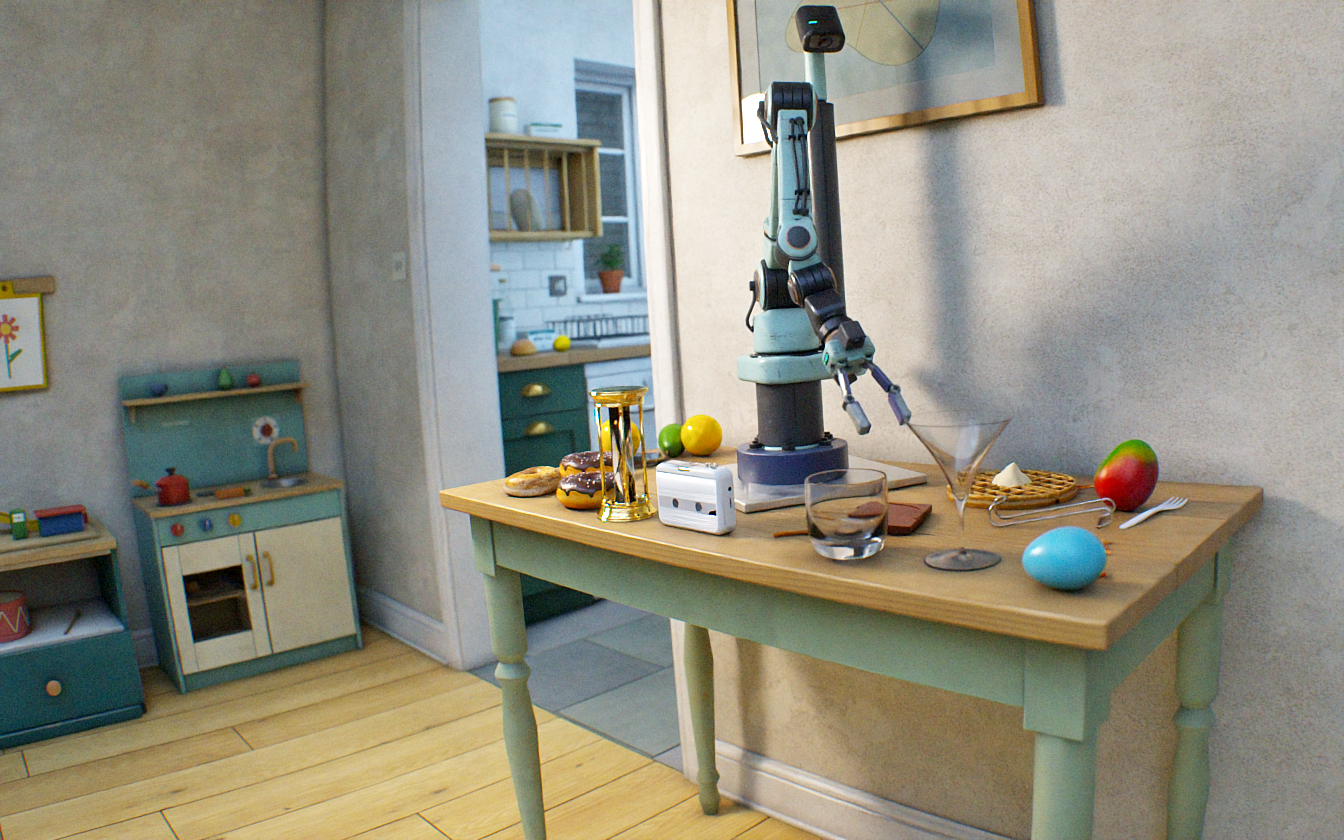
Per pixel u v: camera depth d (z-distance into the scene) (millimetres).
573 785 1990
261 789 1902
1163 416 1277
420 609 2865
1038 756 852
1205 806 1159
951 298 1505
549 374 3141
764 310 1438
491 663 2755
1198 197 1221
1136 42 1261
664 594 1204
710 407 1895
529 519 1334
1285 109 1127
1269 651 1176
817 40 1436
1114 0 1276
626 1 4171
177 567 2440
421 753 2140
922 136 1519
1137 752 1315
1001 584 888
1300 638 1146
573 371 3213
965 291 1486
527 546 1417
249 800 1845
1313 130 1104
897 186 1559
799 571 992
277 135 3019
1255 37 1143
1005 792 1478
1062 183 1360
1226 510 1070
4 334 2327
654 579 1215
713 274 1864
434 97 2663
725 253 1838
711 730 1840
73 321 2510
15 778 1799
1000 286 1443
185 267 2786
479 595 2743
